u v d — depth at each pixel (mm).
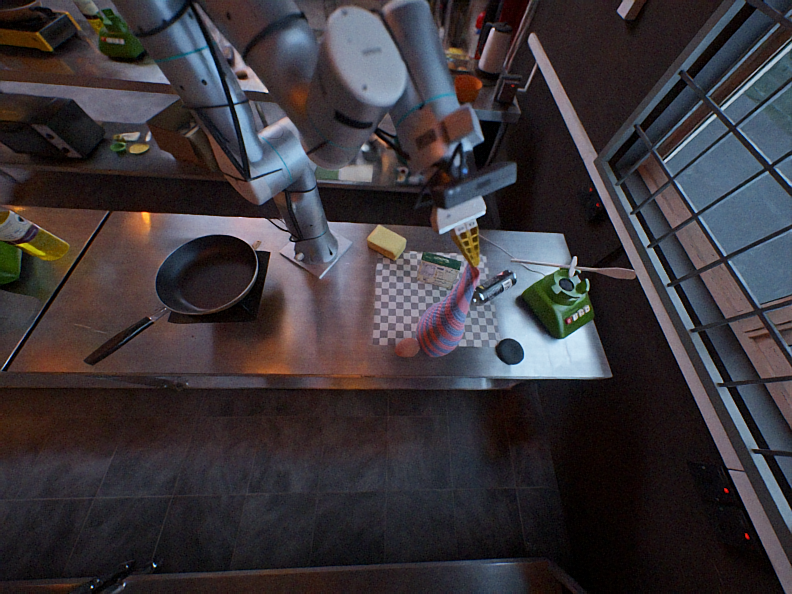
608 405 1016
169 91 1374
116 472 1249
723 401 637
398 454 1373
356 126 340
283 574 997
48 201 1909
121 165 1857
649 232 877
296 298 865
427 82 329
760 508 582
